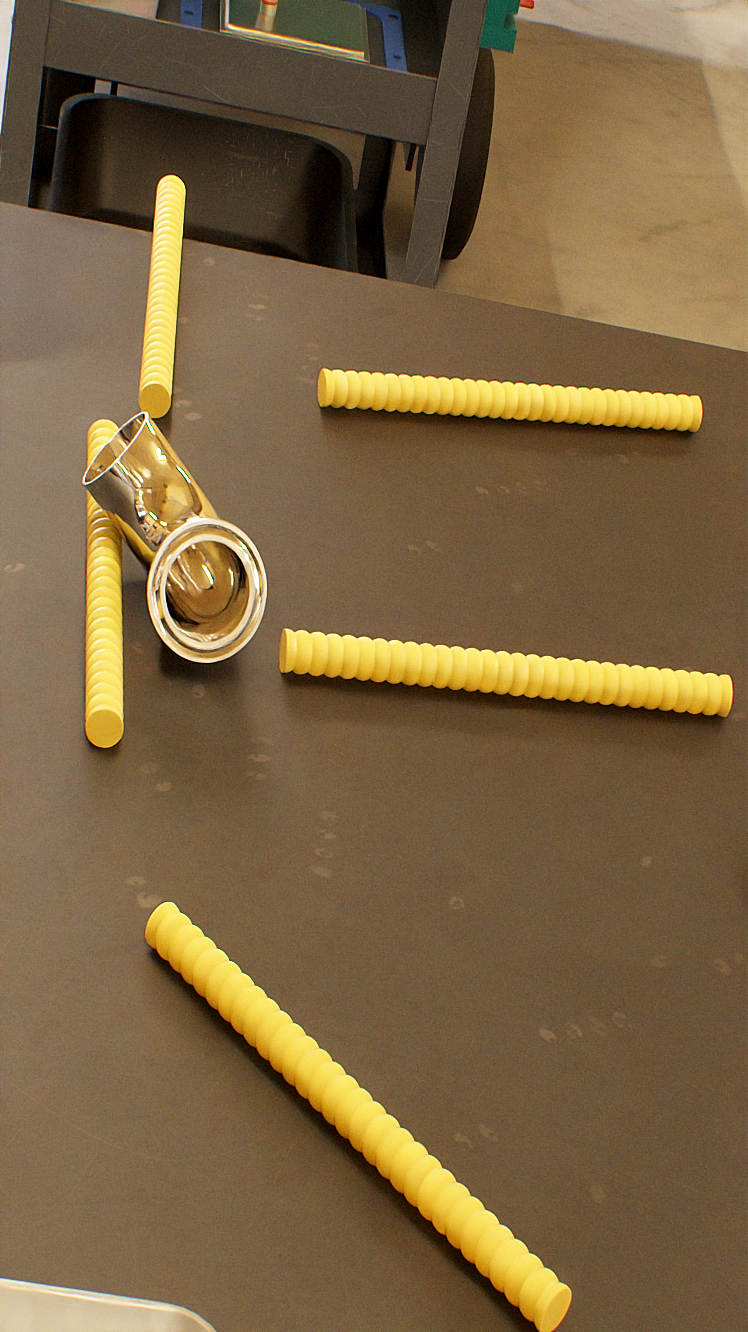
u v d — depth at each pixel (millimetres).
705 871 1144
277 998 1025
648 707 1221
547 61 4379
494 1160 985
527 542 1313
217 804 1107
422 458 1352
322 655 1181
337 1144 973
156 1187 938
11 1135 942
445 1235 951
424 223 2831
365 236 3426
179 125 3306
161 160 3318
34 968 1009
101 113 3292
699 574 1325
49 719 1125
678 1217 983
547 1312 918
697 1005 1076
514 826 1139
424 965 1059
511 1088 1016
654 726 1218
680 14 4663
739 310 3846
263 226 3353
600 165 4118
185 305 1418
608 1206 979
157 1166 946
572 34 4489
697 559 1336
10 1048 974
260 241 3357
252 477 1304
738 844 1164
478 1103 1006
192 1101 974
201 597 1212
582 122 4225
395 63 2928
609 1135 1008
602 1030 1052
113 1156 945
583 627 1267
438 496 1328
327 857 1096
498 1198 970
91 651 1146
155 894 1056
